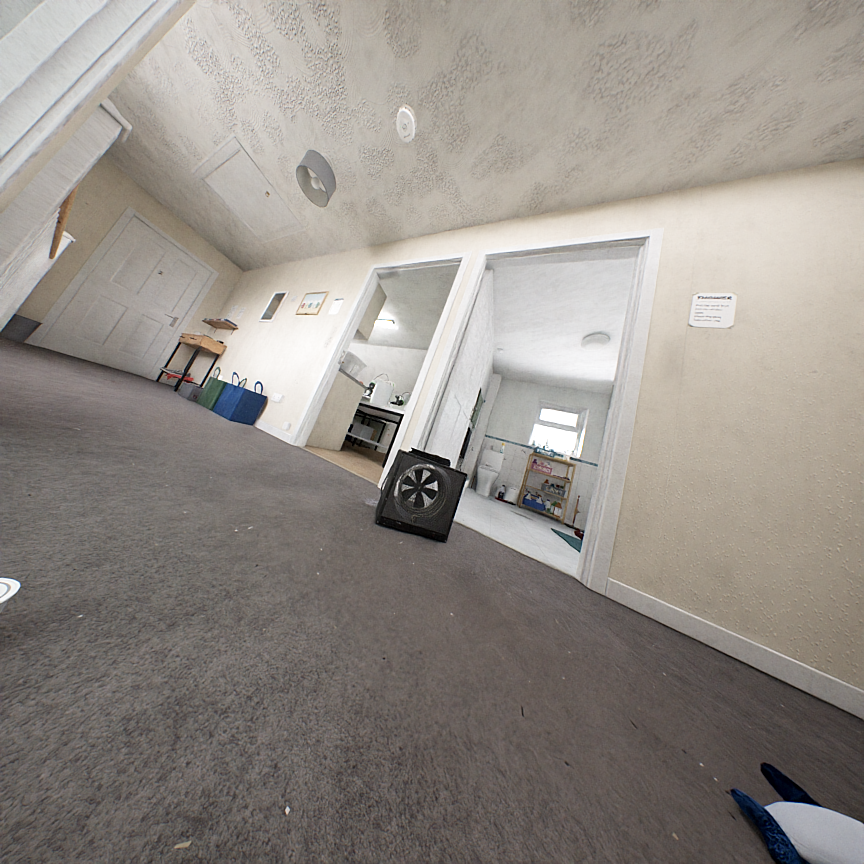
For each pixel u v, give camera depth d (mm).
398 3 897
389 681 258
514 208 1464
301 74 1185
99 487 414
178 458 680
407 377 4567
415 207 1670
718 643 648
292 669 236
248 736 177
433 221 1729
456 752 213
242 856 129
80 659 186
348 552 502
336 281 2196
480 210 1543
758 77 797
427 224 1767
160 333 2796
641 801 222
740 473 746
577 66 901
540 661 369
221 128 1572
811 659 587
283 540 460
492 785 198
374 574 455
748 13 707
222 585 306
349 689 236
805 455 701
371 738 202
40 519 303
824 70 747
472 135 1200
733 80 818
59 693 164
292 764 171
